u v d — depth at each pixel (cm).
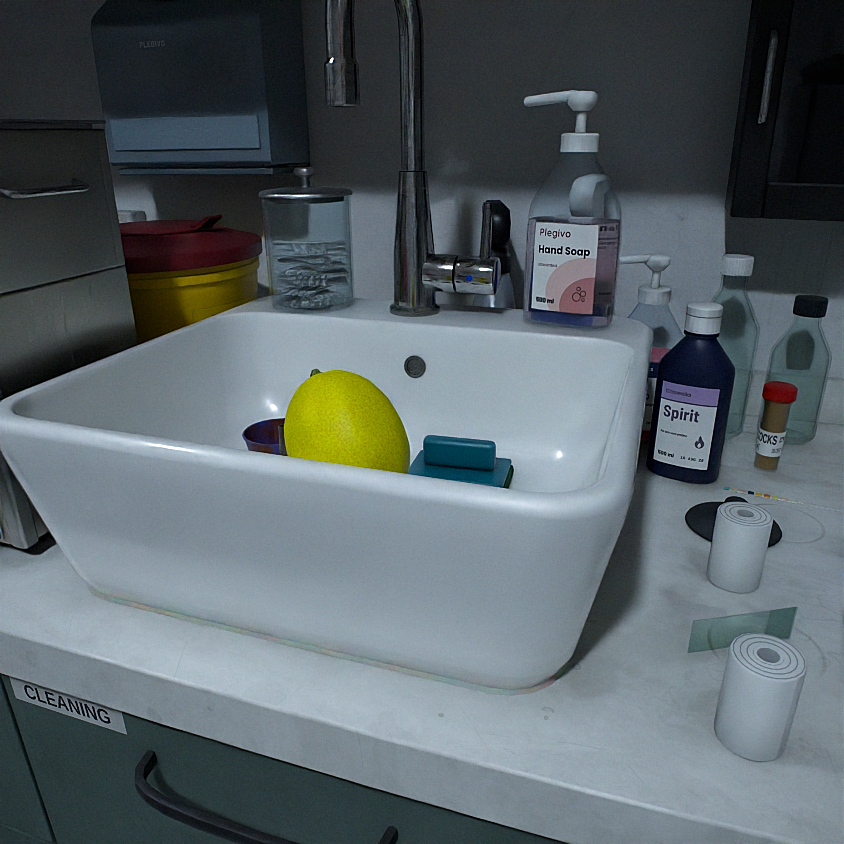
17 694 53.8
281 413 71.6
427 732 39.4
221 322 69.5
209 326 67.9
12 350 52.2
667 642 46.3
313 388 41.2
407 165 64.6
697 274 81.5
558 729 39.5
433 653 41.6
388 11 81.8
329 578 40.9
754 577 50.7
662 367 65.8
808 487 66.6
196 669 44.2
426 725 39.9
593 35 75.9
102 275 59.9
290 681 43.2
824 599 50.4
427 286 67.9
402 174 64.9
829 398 80.2
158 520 43.2
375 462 39.6
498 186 85.2
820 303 70.8
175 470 40.2
